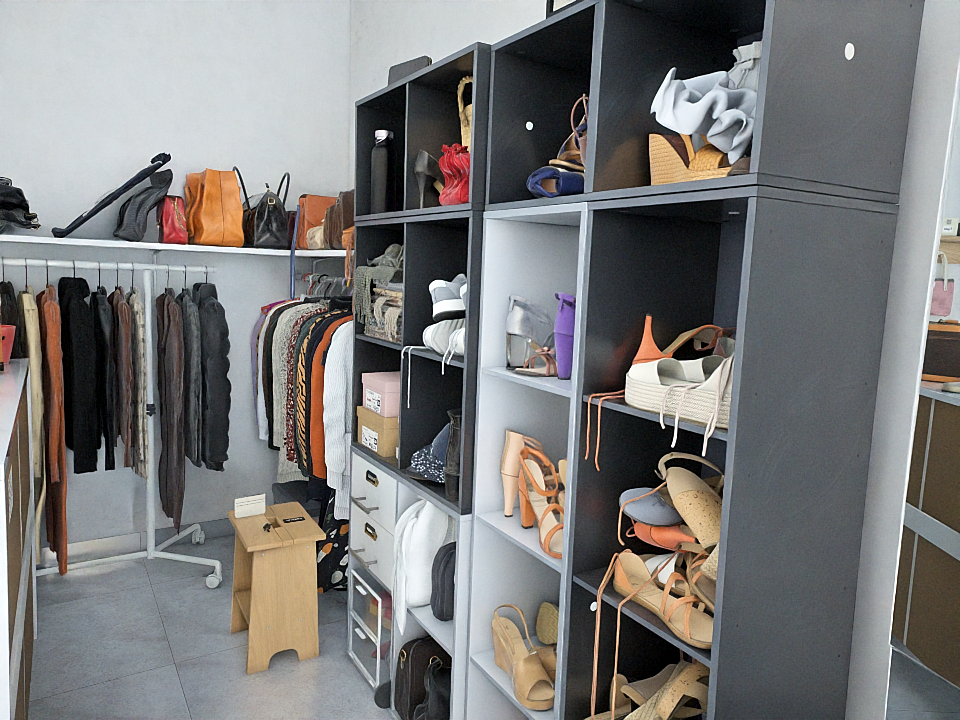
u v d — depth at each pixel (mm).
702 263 1386
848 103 1017
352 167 3267
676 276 1351
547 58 1514
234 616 2377
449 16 2446
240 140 3039
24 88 2625
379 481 1999
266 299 3180
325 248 2582
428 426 1920
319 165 3234
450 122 1840
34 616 2000
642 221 1286
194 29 2895
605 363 1281
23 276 2691
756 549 1036
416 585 1831
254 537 2144
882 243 1111
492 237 1529
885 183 1093
